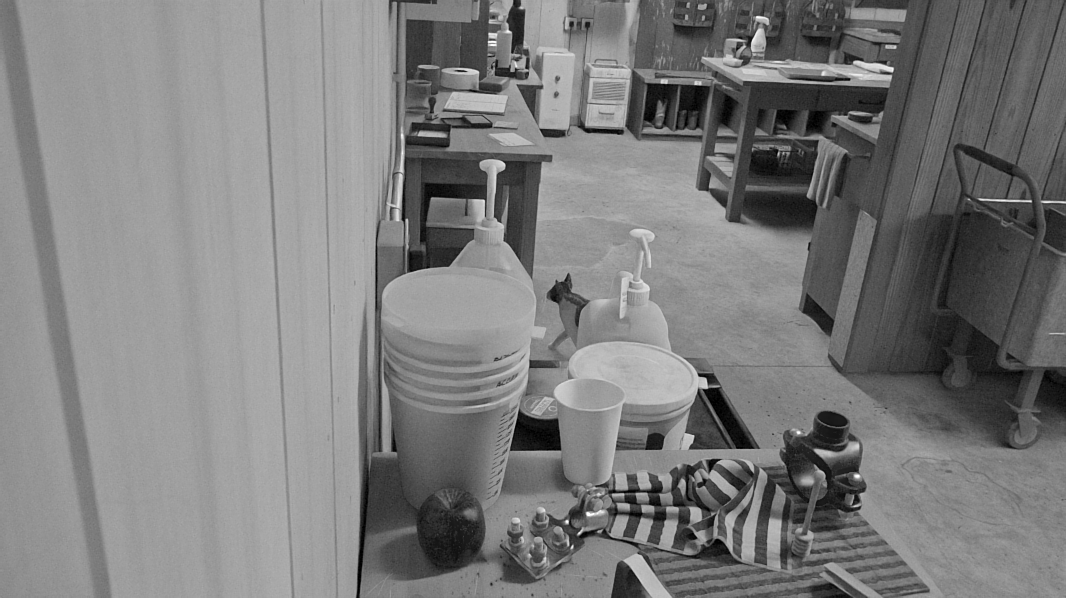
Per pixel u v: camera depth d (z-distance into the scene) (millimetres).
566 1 6557
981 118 3006
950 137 3024
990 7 2853
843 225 3499
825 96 4718
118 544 165
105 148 155
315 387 499
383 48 1444
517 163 2603
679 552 989
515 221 3886
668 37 6730
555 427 1375
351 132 754
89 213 148
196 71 218
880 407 3136
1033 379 2815
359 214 878
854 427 2999
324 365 550
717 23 6728
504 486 1092
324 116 530
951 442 2952
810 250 3791
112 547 162
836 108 4753
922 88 2937
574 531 986
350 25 725
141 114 175
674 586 942
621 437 1205
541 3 6543
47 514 132
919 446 2915
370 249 1105
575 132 6740
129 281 169
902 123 2966
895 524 2521
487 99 3161
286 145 371
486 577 942
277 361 355
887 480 2721
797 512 1075
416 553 969
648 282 4069
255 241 302
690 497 1077
